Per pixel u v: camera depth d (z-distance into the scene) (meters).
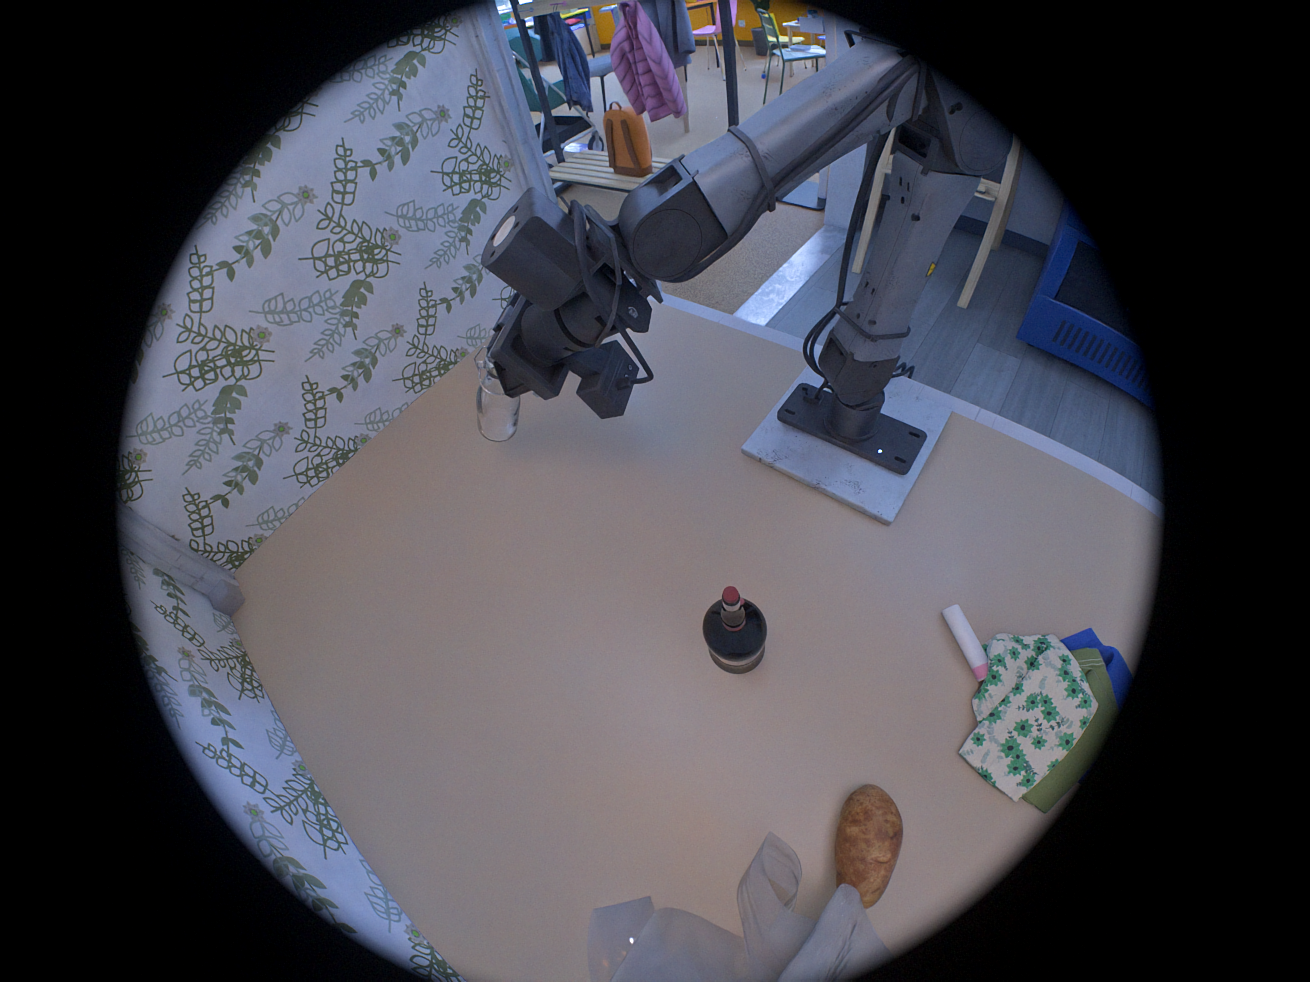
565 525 0.618
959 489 0.543
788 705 0.455
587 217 0.338
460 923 0.391
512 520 0.639
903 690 0.440
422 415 0.795
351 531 0.683
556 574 0.581
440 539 0.644
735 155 0.287
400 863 0.429
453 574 0.609
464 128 0.644
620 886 0.394
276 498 0.698
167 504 0.559
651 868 0.398
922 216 0.340
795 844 0.388
